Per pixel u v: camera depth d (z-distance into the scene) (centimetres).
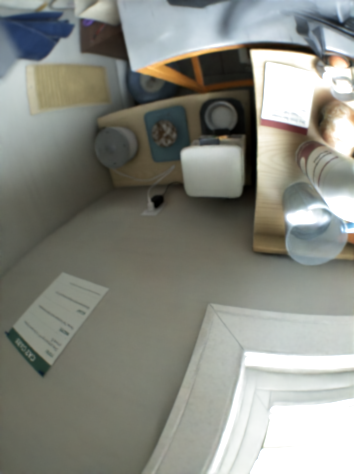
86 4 26.7
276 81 26.8
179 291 40.7
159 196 78.8
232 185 54.3
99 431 17.2
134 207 83.2
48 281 47.8
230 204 73.2
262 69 26.7
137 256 53.1
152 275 46.0
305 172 28.4
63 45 49.4
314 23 7.0
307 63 22.0
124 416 19.9
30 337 31.5
